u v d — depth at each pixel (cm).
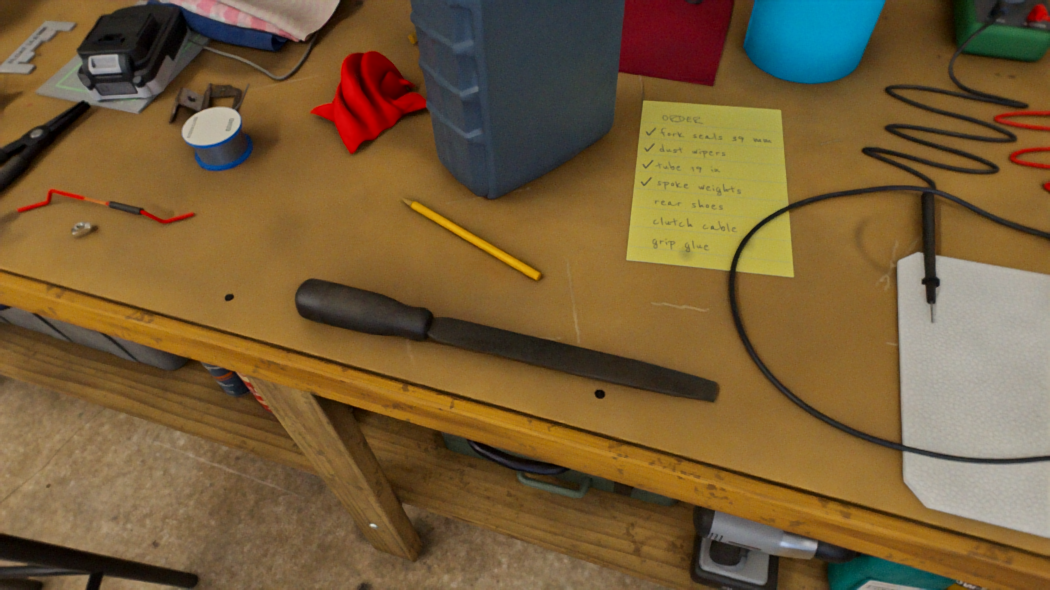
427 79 51.8
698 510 84.5
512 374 47.5
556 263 53.2
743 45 68.6
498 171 54.0
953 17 69.5
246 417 120.4
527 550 128.4
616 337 48.9
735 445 43.5
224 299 52.9
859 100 62.7
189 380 125.6
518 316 50.4
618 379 46.0
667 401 45.6
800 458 42.8
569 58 50.4
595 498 108.4
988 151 57.9
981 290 49.1
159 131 65.5
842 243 52.8
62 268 55.7
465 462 113.2
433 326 48.6
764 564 95.9
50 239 57.7
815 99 63.1
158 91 68.2
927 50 66.5
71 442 147.0
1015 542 39.1
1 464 144.8
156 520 135.7
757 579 94.8
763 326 48.7
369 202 58.3
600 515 106.8
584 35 49.9
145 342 55.1
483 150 52.8
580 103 54.7
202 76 70.5
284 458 115.4
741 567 95.6
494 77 47.2
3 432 149.4
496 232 55.4
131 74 65.8
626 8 73.3
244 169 61.6
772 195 56.1
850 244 52.7
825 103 62.7
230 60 71.9
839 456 42.7
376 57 63.8
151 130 65.7
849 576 91.6
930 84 63.5
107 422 149.5
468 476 111.8
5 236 58.3
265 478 139.8
